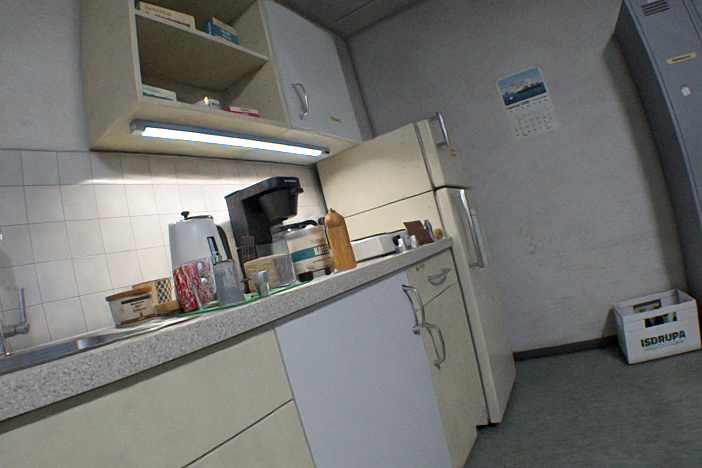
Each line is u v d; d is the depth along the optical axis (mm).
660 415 1200
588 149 2020
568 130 2067
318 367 729
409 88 2543
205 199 1318
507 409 1746
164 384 460
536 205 2210
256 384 592
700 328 1643
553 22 2021
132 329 652
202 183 1322
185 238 885
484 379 1594
